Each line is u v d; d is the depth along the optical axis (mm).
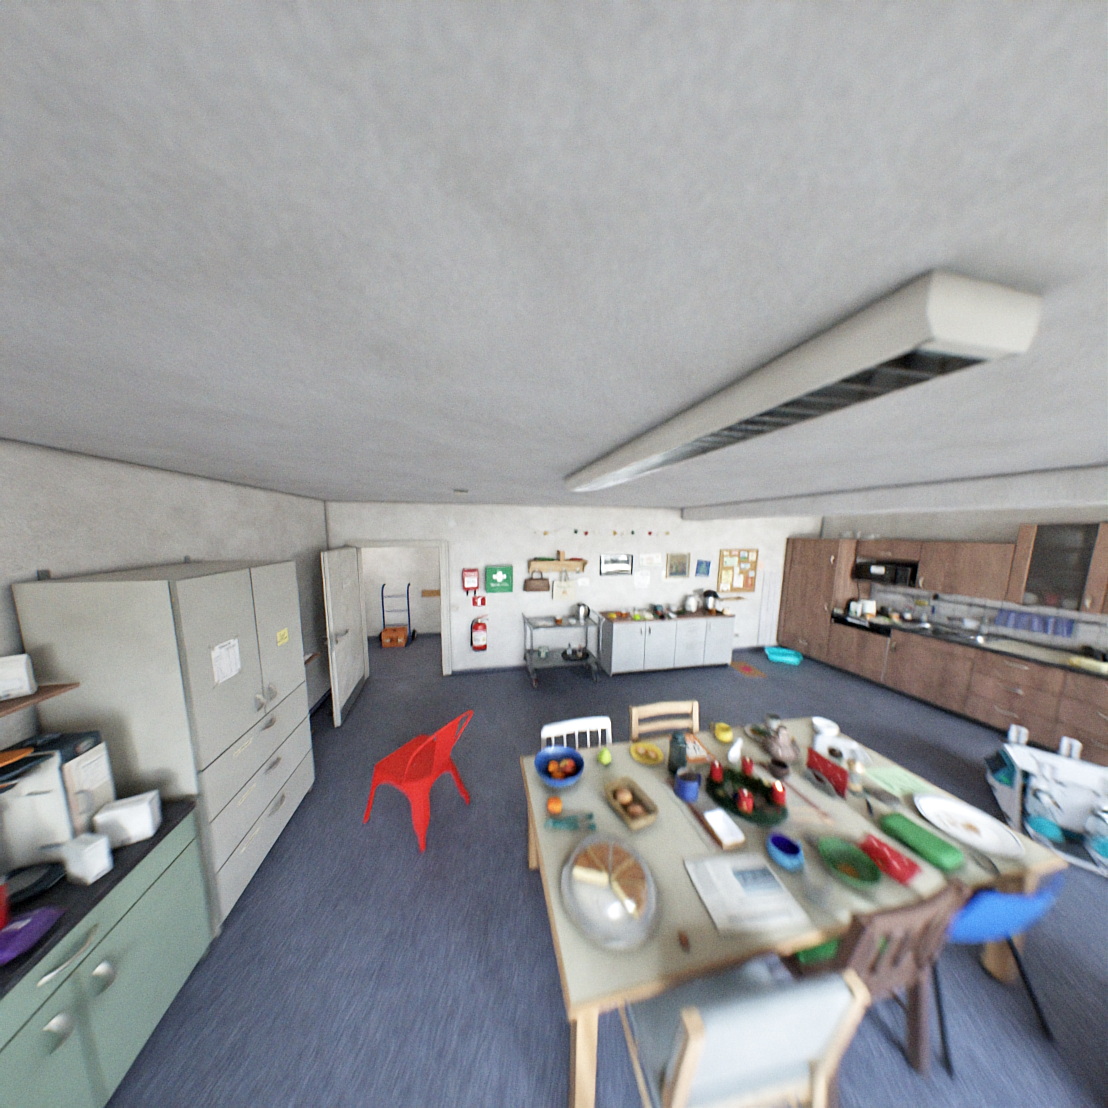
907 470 1549
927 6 180
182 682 1220
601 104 222
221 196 286
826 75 208
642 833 1239
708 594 4169
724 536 4378
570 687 3548
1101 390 665
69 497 1252
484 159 256
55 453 1213
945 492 1841
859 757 1648
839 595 4015
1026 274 367
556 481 1969
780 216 301
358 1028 1120
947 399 715
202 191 282
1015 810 1866
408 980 1240
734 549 4417
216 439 1074
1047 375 603
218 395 716
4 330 483
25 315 448
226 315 446
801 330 472
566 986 823
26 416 860
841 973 753
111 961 953
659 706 1862
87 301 420
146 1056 1058
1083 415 808
